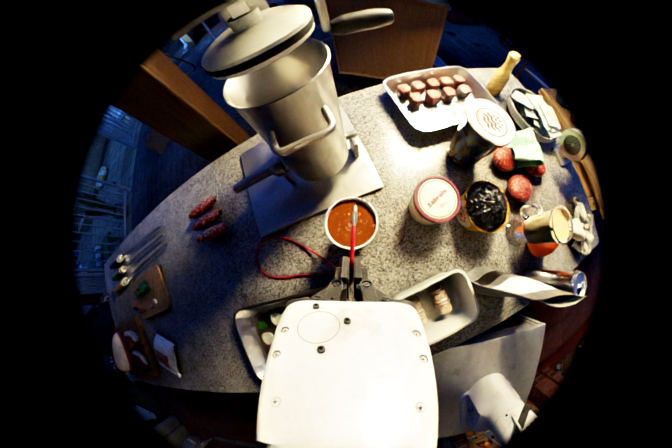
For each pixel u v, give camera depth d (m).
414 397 0.065
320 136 0.176
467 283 0.298
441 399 0.386
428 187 0.315
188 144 0.443
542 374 0.826
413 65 0.935
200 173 0.498
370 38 0.821
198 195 0.491
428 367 0.079
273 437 0.050
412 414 0.057
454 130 0.386
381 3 0.537
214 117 0.434
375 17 0.128
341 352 0.089
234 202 0.464
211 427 1.397
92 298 1.188
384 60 0.978
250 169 0.453
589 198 0.458
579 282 0.179
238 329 0.389
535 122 0.304
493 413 0.257
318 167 0.307
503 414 0.231
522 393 0.331
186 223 0.492
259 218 0.436
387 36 0.769
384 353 0.087
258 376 0.372
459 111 0.385
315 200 0.416
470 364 0.384
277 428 0.054
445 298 0.331
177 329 0.475
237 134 0.566
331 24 0.135
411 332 0.100
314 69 0.203
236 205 0.462
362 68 1.116
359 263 0.184
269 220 0.431
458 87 0.362
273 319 0.413
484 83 0.376
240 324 0.398
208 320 0.453
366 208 0.302
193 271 0.473
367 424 0.055
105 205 1.478
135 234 0.552
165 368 0.483
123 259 0.558
